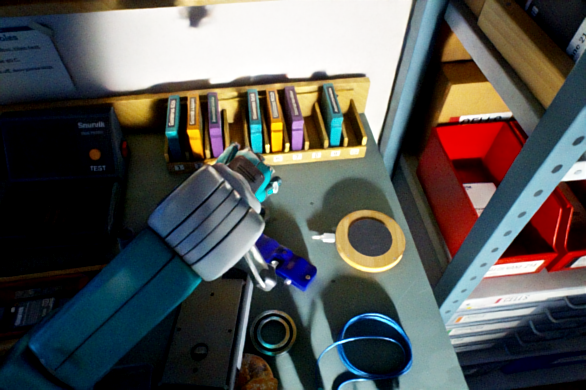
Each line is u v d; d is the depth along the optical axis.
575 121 0.366
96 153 0.646
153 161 0.721
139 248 0.266
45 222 0.619
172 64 0.706
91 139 0.646
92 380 0.274
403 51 0.739
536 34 0.487
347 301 0.560
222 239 0.264
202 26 0.660
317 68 0.747
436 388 0.491
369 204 0.661
